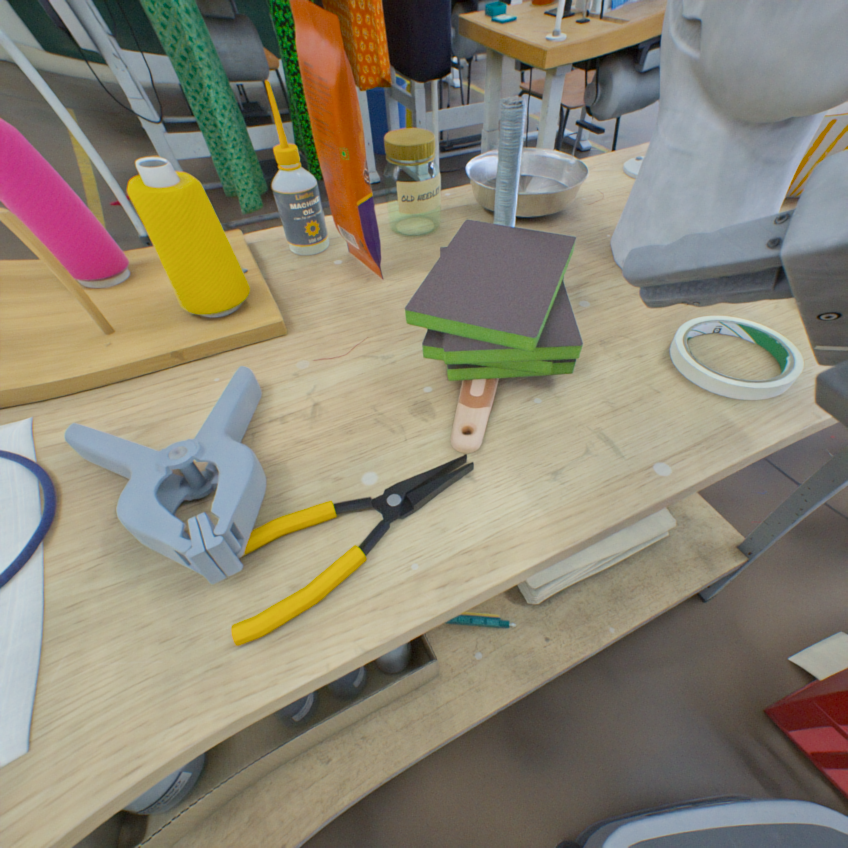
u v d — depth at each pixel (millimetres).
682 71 396
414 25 1640
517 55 1486
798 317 431
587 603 840
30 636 257
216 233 374
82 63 3608
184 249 363
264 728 718
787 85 338
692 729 903
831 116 525
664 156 423
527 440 340
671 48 399
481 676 764
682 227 427
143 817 672
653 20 1483
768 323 427
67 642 254
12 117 3035
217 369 398
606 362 395
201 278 381
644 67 1562
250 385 352
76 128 1538
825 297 234
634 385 376
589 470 321
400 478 319
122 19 3561
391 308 454
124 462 295
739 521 1193
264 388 381
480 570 274
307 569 276
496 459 328
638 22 1463
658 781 854
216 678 238
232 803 672
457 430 333
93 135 3055
